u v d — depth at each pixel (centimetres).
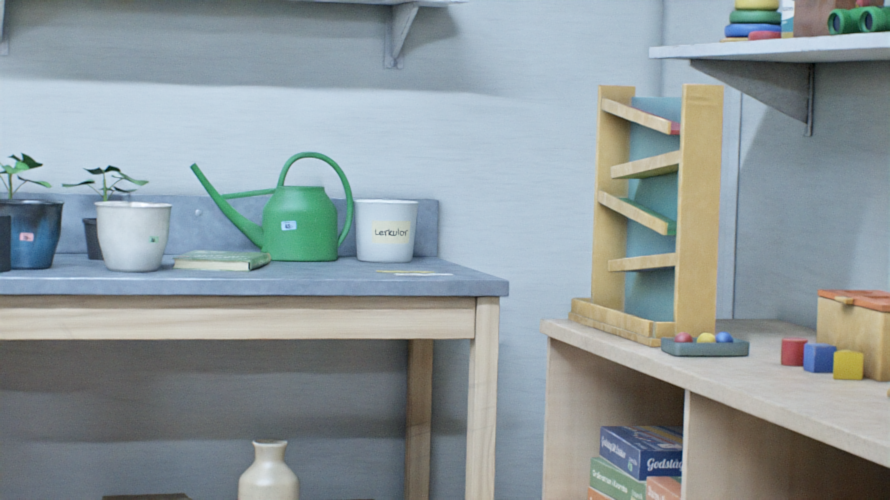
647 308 342.2
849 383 277.1
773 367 292.5
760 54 313.6
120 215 350.2
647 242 342.5
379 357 411.7
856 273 333.4
